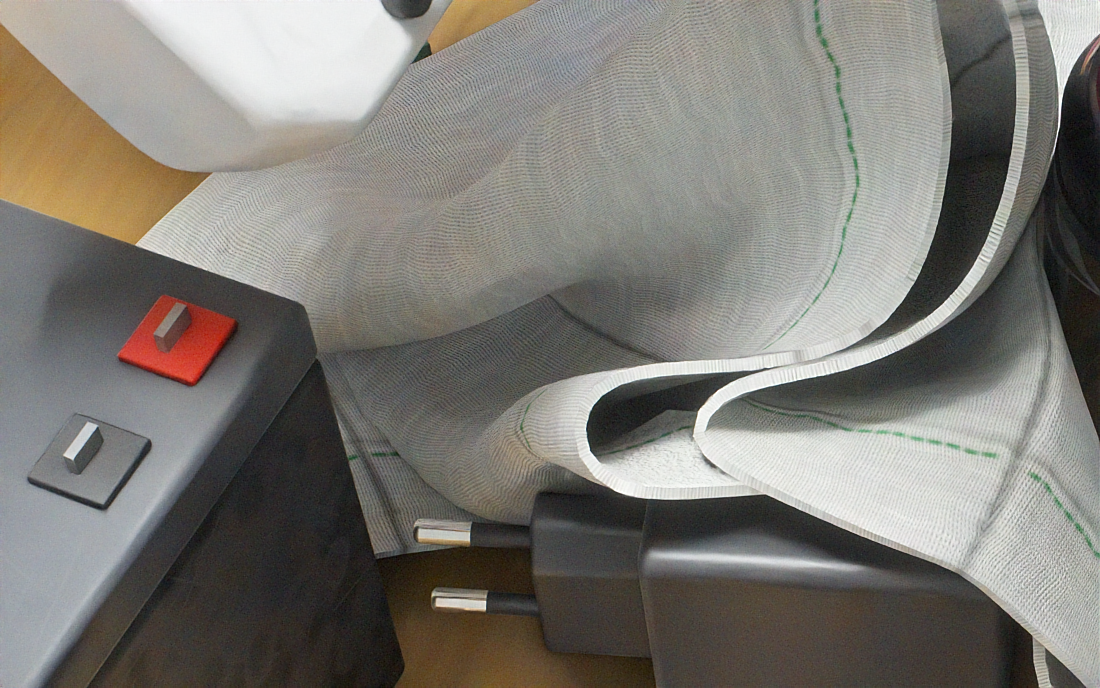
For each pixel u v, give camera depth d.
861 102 0.468
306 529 0.454
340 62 0.364
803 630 0.471
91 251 0.437
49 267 0.435
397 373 0.523
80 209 0.564
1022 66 0.439
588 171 0.468
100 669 0.412
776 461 0.458
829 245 0.485
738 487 0.455
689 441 0.466
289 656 0.463
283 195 0.517
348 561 0.472
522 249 0.479
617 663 0.509
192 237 0.519
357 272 0.492
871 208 0.475
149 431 0.419
